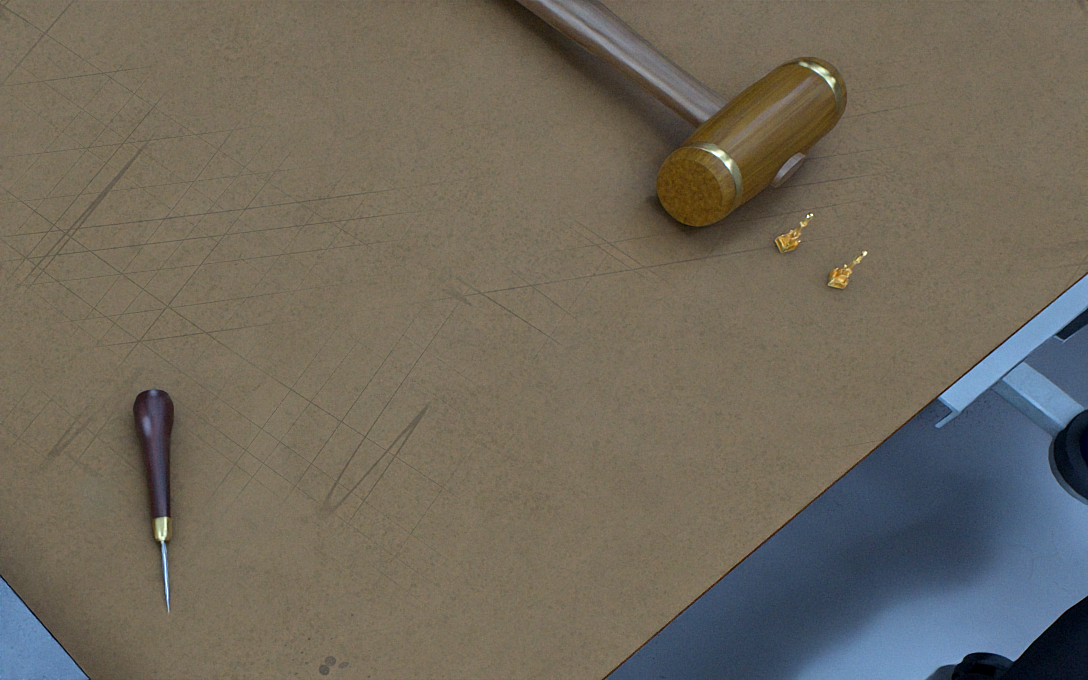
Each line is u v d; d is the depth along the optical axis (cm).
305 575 69.9
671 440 72.7
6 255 76.0
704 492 71.8
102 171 77.9
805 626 150.1
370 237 76.7
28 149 78.3
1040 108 79.7
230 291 75.4
